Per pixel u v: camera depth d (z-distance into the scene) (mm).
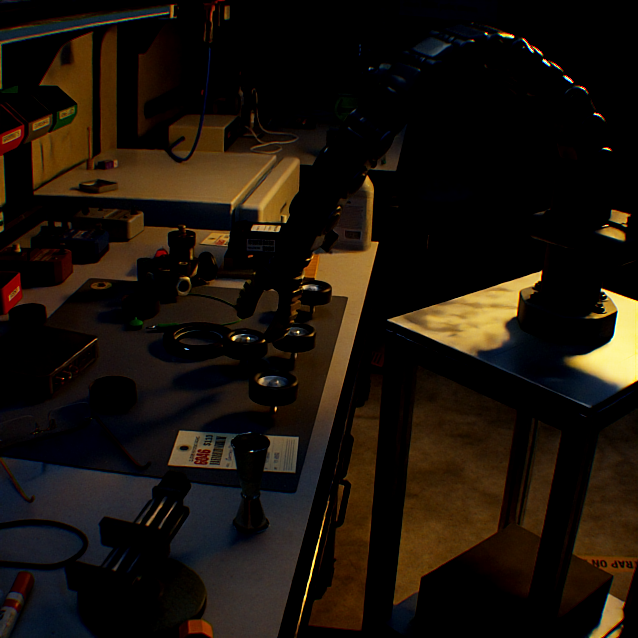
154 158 2291
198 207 1897
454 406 2848
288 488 945
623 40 5666
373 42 5578
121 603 664
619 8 5968
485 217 5008
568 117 1243
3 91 1599
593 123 1261
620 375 1259
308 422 1083
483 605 1551
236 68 3528
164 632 707
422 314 1454
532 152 6508
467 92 6104
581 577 1625
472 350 1326
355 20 5537
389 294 3781
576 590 1587
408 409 1475
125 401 1083
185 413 1091
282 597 777
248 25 4434
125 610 668
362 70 4063
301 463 994
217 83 3175
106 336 1299
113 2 1133
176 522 774
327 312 1420
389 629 1640
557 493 1237
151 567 717
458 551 2124
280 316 1145
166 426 1058
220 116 2692
